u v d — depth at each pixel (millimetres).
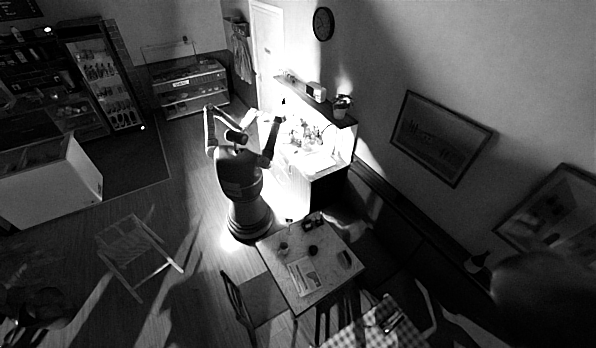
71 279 2469
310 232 2151
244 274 2578
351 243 2377
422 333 1788
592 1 823
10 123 3421
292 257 1972
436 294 1893
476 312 1607
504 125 1227
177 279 2516
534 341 420
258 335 2151
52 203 2870
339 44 2120
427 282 1945
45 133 3744
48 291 2084
